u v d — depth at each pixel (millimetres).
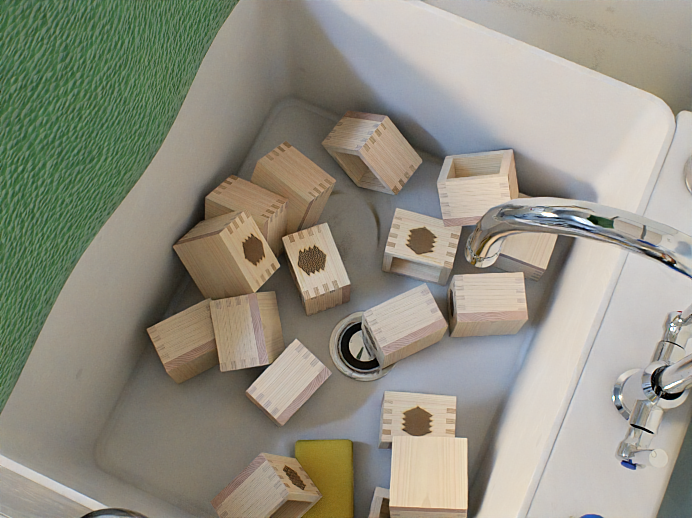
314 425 1211
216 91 1113
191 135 1094
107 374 1142
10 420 945
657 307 938
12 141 258
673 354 860
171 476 1192
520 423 1062
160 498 1179
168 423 1210
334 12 1107
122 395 1215
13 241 282
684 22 1446
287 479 1097
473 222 1173
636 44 1545
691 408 911
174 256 1198
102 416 1182
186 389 1222
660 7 1438
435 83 1149
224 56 1094
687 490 141
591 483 890
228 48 1096
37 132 267
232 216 1162
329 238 1191
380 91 1221
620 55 1591
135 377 1225
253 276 1154
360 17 1094
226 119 1180
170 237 1159
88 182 307
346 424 1212
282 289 1260
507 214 638
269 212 1181
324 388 1224
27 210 282
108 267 1022
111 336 1107
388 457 1200
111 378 1159
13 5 223
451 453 1091
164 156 1046
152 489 1186
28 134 264
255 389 1132
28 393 959
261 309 1142
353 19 1103
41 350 949
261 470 1093
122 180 327
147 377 1226
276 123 1327
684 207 967
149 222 1079
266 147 1317
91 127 290
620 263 950
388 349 1150
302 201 1194
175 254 1199
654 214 965
